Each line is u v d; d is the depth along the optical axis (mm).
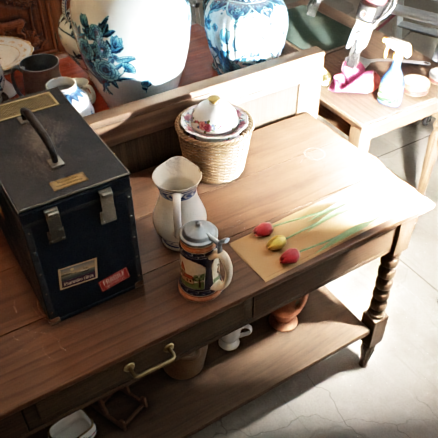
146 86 1722
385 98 2058
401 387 2089
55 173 1197
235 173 1709
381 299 1886
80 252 1251
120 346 1288
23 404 1185
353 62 2126
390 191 1684
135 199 1657
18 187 1163
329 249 1512
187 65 2244
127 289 1397
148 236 1546
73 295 1311
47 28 3570
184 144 1647
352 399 2053
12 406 1180
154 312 1358
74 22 1648
